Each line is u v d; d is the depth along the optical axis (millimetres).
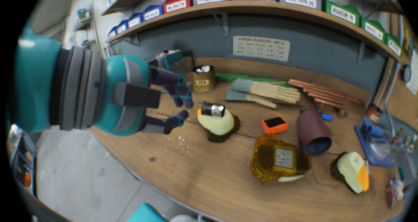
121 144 312
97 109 58
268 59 546
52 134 1565
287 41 454
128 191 955
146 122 119
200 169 256
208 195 211
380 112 246
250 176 236
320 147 247
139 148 302
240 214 179
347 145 249
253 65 571
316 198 172
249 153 281
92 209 680
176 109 433
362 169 148
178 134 339
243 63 584
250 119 372
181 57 521
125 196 906
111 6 390
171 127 158
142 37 709
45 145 1202
